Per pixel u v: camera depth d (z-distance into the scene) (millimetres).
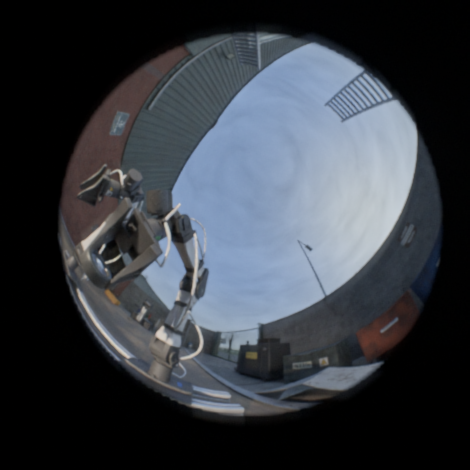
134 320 458
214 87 1691
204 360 1473
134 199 243
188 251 297
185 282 310
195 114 2392
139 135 1214
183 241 263
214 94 2034
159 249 123
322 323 1504
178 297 251
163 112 1308
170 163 3410
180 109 1693
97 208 885
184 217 269
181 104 1536
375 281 1037
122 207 83
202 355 2207
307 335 1525
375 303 749
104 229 57
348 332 819
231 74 1360
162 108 1147
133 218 117
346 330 894
